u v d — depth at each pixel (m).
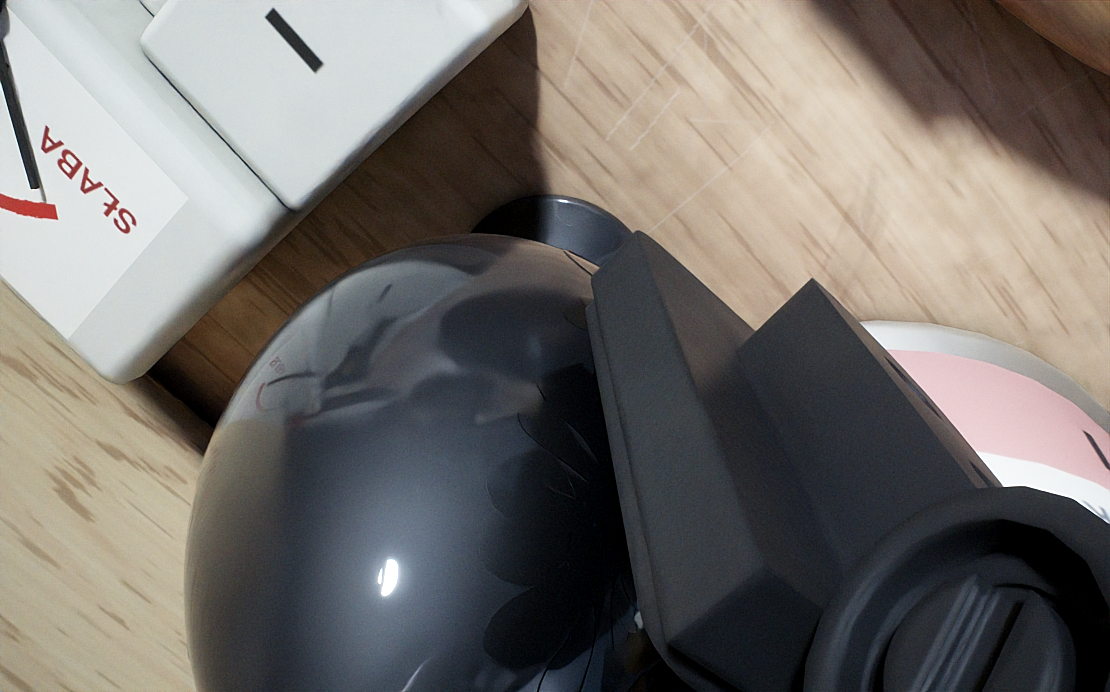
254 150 0.093
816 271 0.118
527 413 0.060
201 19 0.086
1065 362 0.118
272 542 0.055
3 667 0.100
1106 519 0.086
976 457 0.051
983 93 0.102
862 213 0.113
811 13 0.101
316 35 0.085
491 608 0.053
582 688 0.055
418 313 0.065
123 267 0.096
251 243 0.093
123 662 0.112
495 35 0.088
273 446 0.060
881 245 0.115
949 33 0.100
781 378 0.051
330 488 0.056
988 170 0.107
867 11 0.100
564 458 0.059
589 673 0.056
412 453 0.056
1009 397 0.105
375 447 0.057
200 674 0.057
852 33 0.102
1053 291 0.113
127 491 0.128
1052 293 0.113
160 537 0.128
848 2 0.100
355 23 0.084
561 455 0.059
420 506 0.055
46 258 0.097
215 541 0.059
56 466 0.121
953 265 0.114
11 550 0.109
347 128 0.090
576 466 0.059
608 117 0.113
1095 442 0.104
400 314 0.065
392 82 0.086
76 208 0.093
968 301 0.116
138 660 0.114
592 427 0.061
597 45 0.108
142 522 0.127
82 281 0.098
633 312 0.054
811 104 0.107
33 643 0.104
